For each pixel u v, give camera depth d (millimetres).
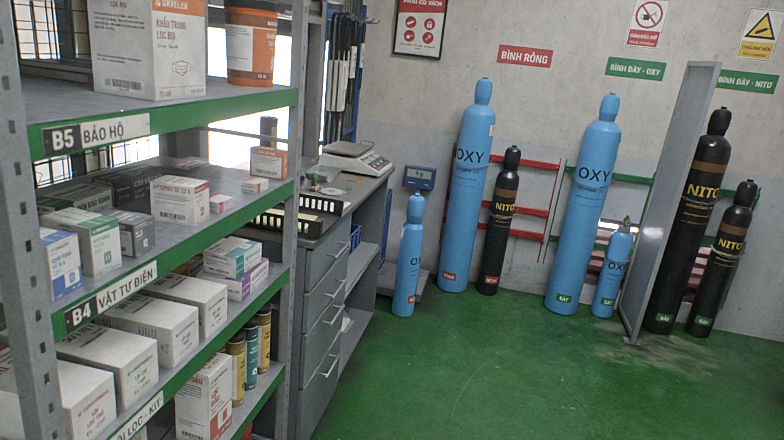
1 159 579
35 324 665
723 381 2869
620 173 3283
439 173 3564
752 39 2916
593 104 3209
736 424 2518
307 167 2499
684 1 2936
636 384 2748
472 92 3349
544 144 3348
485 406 2438
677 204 2844
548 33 3143
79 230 768
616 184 3324
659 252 2945
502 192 3313
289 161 1456
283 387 1712
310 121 2654
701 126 2699
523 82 3261
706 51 2987
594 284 3580
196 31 931
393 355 2755
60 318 708
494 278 3511
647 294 3035
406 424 2263
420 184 3518
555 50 3163
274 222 1635
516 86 3277
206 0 1511
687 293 3515
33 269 647
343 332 2781
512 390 2579
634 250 3396
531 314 3374
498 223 3379
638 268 3284
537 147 3364
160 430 1346
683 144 2886
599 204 3153
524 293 3666
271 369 1639
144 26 828
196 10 920
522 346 2985
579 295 3391
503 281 3702
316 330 1834
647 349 3110
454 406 2413
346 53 2790
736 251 3108
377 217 2832
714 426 2485
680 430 2429
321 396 2075
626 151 3250
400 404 2385
